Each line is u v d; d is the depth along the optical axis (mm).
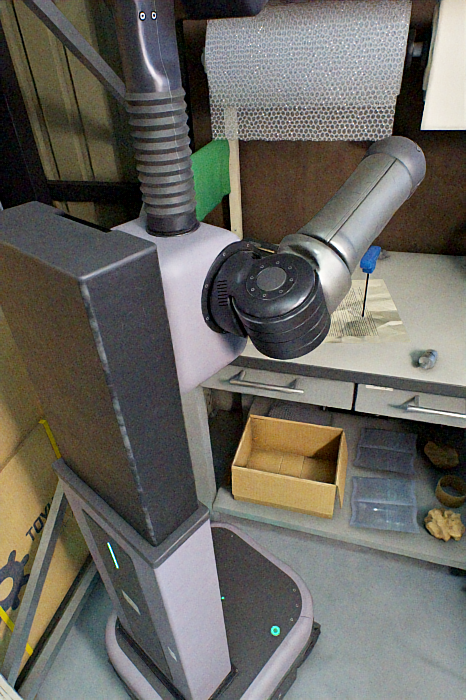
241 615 1096
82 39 941
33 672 1087
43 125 1676
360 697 1156
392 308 1125
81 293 391
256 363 1004
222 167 1211
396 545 1286
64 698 1191
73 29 912
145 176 527
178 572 658
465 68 891
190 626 754
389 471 1492
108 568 827
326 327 541
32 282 456
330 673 1202
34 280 450
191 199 550
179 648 757
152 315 455
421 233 1344
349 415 1707
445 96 927
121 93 1100
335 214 554
